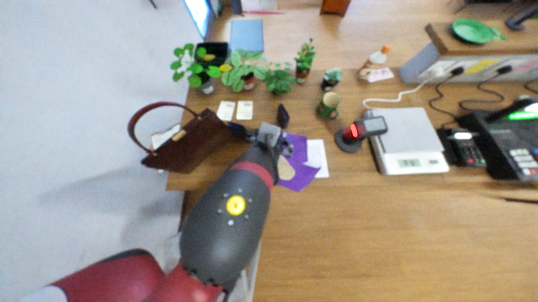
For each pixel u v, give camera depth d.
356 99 0.636
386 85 0.662
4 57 0.426
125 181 0.776
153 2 0.990
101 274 0.260
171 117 1.156
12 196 0.432
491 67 0.576
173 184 0.514
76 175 0.580
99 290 0.246
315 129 0.585
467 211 1.259
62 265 0.531
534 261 1.120
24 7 0.464
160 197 1.017
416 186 1.343
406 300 1.051
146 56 0.934
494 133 0.499
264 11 2.324
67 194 0.552
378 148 0.511
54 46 0.529
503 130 0.503
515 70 0.596
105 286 0.254
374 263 1.136
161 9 1.078
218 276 0.103
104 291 0.250
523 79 0.657
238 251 0.112
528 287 1.063
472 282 1.081
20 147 0.450
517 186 1.327
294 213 1.276
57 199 0.525
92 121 0.638
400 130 0.510
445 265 1.123
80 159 0.594
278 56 1.996
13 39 0.442
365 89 0.656
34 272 0.467
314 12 2.355
